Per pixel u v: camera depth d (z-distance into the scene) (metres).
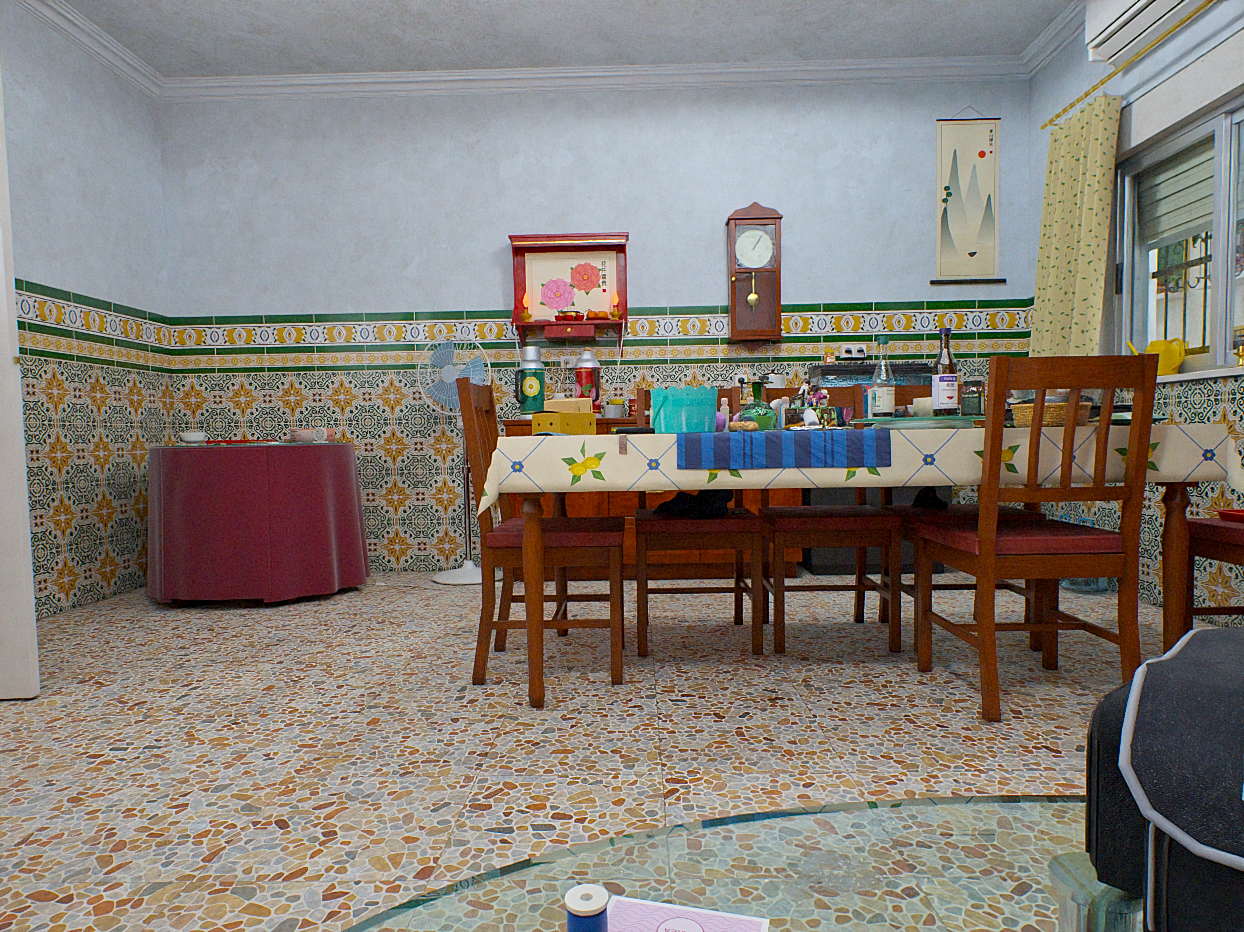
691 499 2.783
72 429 3.629
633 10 3.645
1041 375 1.930
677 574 4.055
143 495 4.143
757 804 1.587
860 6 3.646
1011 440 2.045
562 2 3.567
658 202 4.327
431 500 4.440
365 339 4.394
